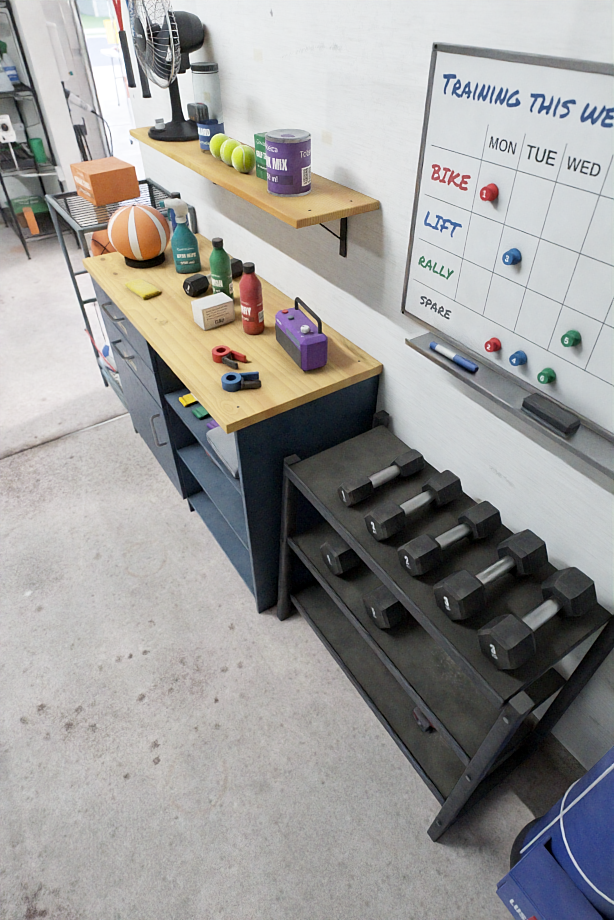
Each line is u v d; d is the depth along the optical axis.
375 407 1.643
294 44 1.344
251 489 1.536
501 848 1.435
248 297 1.564
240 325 1.696
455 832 1.462
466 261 1.125
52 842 1.447
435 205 1.138
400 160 1.195
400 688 1.622
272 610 1.965
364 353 1.573
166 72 1.673
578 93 0.822
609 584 1.151
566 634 1.087
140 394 2.175
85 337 3.408
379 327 1.489
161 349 1.591
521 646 0.991
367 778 1.559
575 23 0.804
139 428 2.511
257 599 1.891
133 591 2.026
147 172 2.548
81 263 4.252
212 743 1.630
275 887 1.376
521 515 1.297
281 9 1.335
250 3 1.428
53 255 4.370
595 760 1.410
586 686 1.332
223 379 1.426
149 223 1.912
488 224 1.046
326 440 1.600
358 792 1.533
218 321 1.681
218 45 1.632
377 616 1.397
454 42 0.980
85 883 1.382
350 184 1.365
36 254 4.386
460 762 1.471
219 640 1.879
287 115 1.477
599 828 0.987
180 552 2.160
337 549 1.499
